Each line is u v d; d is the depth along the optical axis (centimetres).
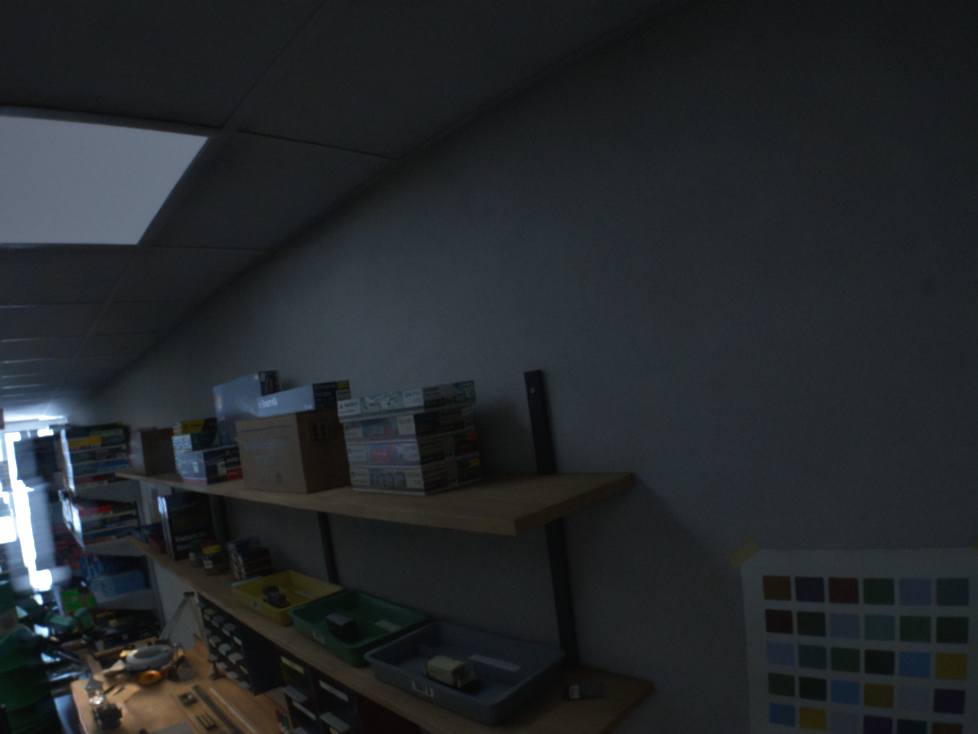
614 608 79.4
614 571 79.2
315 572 147.7
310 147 92.9
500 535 95.5
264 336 158.0
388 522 119.6
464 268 96.8
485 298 93.8
